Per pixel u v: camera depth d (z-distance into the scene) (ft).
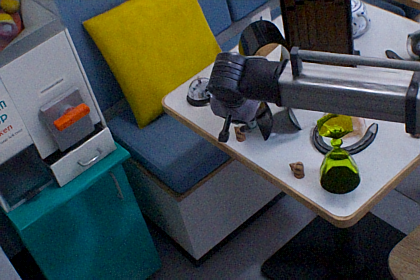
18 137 5.365
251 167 4.952
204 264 7.387
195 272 7.335
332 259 7.002
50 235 6.045
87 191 6.095
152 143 6.659
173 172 6.322
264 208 7.692
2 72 5.022
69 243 6.238
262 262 7.254
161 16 6.626
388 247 7.011
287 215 7.641
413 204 7.402
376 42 5.615
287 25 4.827
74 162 5.690
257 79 3.830
